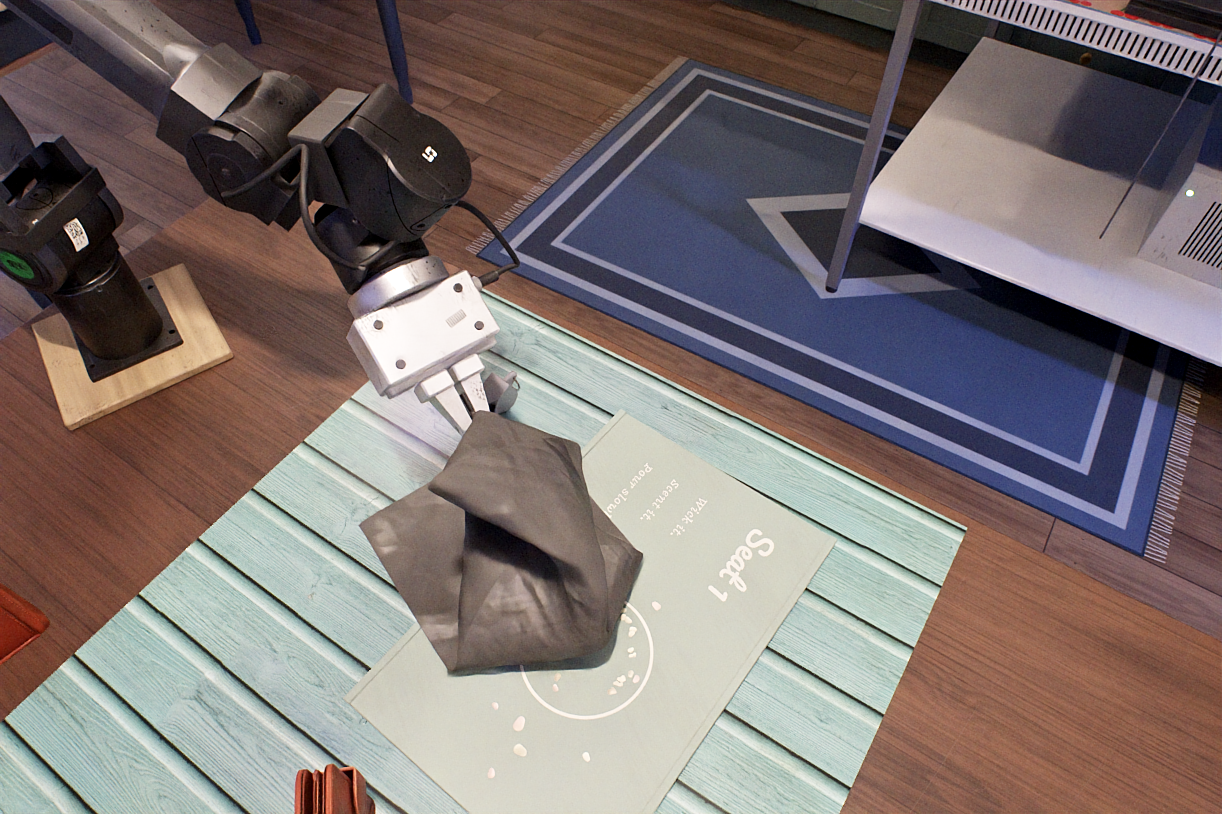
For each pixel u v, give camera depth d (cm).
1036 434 178.3
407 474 62.9
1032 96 221.6
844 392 185.7
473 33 287.9
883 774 49.5
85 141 248.9
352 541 59.3
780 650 54.1
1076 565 158.9
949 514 60.8
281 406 67.3
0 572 57.9
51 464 63.7
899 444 176.8
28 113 259.1
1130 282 175.9
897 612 55.8
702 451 64.1
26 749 50.1
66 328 71.6
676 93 262.6
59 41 43.2
